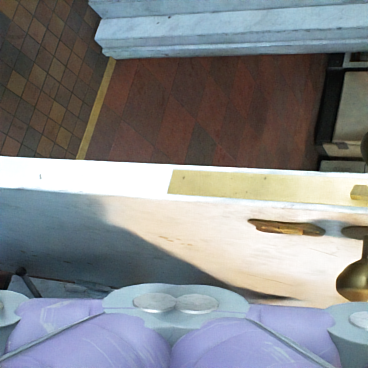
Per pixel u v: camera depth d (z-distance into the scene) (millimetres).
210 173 537
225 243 684
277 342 113
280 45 1579
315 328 120
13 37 1474
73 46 1677
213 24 1619
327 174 499
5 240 982
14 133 1503
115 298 129
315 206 492
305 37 1544
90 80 1757
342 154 3905
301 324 121
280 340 114
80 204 626
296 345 114
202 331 116
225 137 2634
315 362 107
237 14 1603
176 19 1672
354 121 3734
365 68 3864
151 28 1691
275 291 985
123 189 564
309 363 106
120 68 1886
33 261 1194
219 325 117
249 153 2896
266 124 3068
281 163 3326
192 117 2343
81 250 936
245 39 1605
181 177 546
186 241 714
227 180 528
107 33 1743
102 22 1767
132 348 113
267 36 1572
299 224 535
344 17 1482
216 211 552
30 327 120
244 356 107
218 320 119
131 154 1982
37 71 1558
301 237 590
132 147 1984
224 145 2631
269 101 3079
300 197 498
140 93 2000
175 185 545
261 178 518
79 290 1430
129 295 131
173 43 1694
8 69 1468
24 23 1503
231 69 2630
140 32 1700
